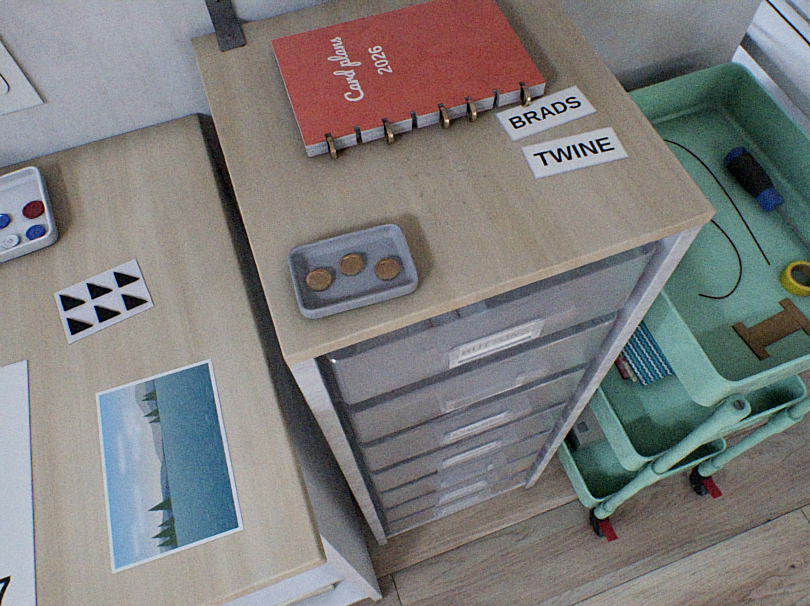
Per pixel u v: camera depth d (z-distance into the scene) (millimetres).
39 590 473
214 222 632
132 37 610
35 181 659
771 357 763
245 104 571
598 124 547
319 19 624
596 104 558
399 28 591
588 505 1259
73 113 655
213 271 604
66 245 624
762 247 838
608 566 1295
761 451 1398
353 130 529
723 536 1316
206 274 602
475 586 1285
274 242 498
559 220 499
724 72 910
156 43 623
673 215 498
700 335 779
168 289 596
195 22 619
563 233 493
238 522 491
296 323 463
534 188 515
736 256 832
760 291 806
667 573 1285
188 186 655
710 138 931
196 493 503
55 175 668
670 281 817
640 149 532
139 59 631
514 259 483
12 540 490
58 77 617
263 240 499
